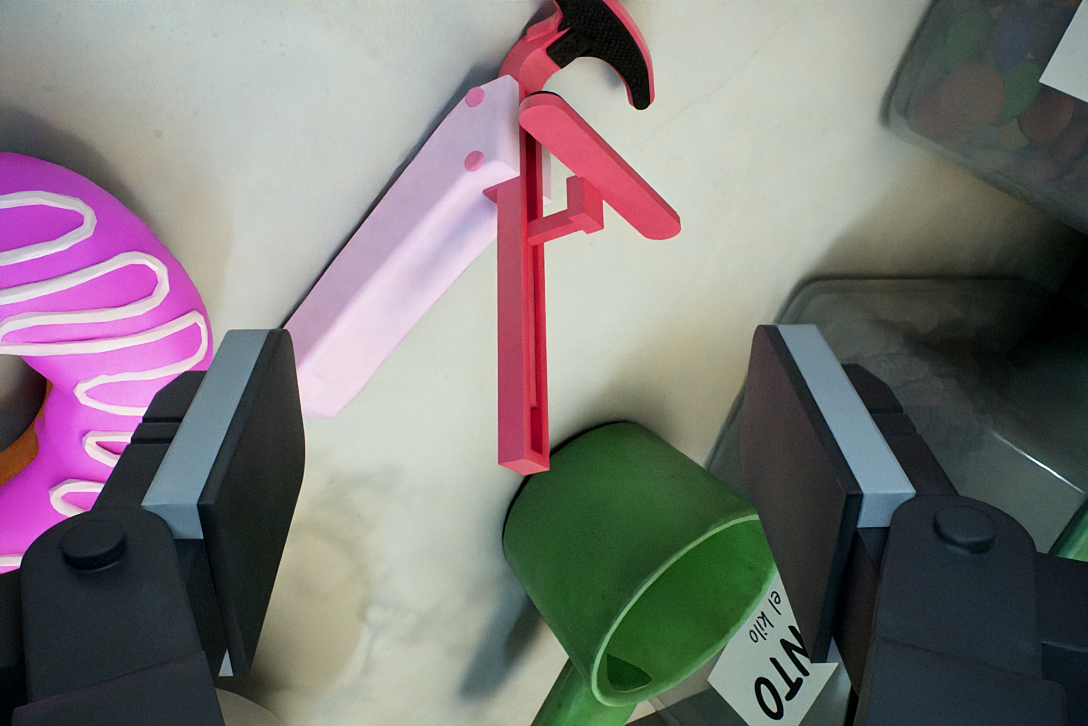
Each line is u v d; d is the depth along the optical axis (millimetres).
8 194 151
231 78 190
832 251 359
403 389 267
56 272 156
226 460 94
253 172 205
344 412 259
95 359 170
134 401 178
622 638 346
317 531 278
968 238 419
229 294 218
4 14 161
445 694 372
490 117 214
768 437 118
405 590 319
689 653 343
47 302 157
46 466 186
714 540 349
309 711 325
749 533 335
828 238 352
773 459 116
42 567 79
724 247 318
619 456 315
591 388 318
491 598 353
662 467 311
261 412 107
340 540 286
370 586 307
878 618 76
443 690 369
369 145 218
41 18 164
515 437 190
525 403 192
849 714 92
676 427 362
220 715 61
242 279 218
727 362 358
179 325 177
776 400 114
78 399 176
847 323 347
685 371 345
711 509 295
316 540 280
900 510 87
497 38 222
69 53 170
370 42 204
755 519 300
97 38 172
